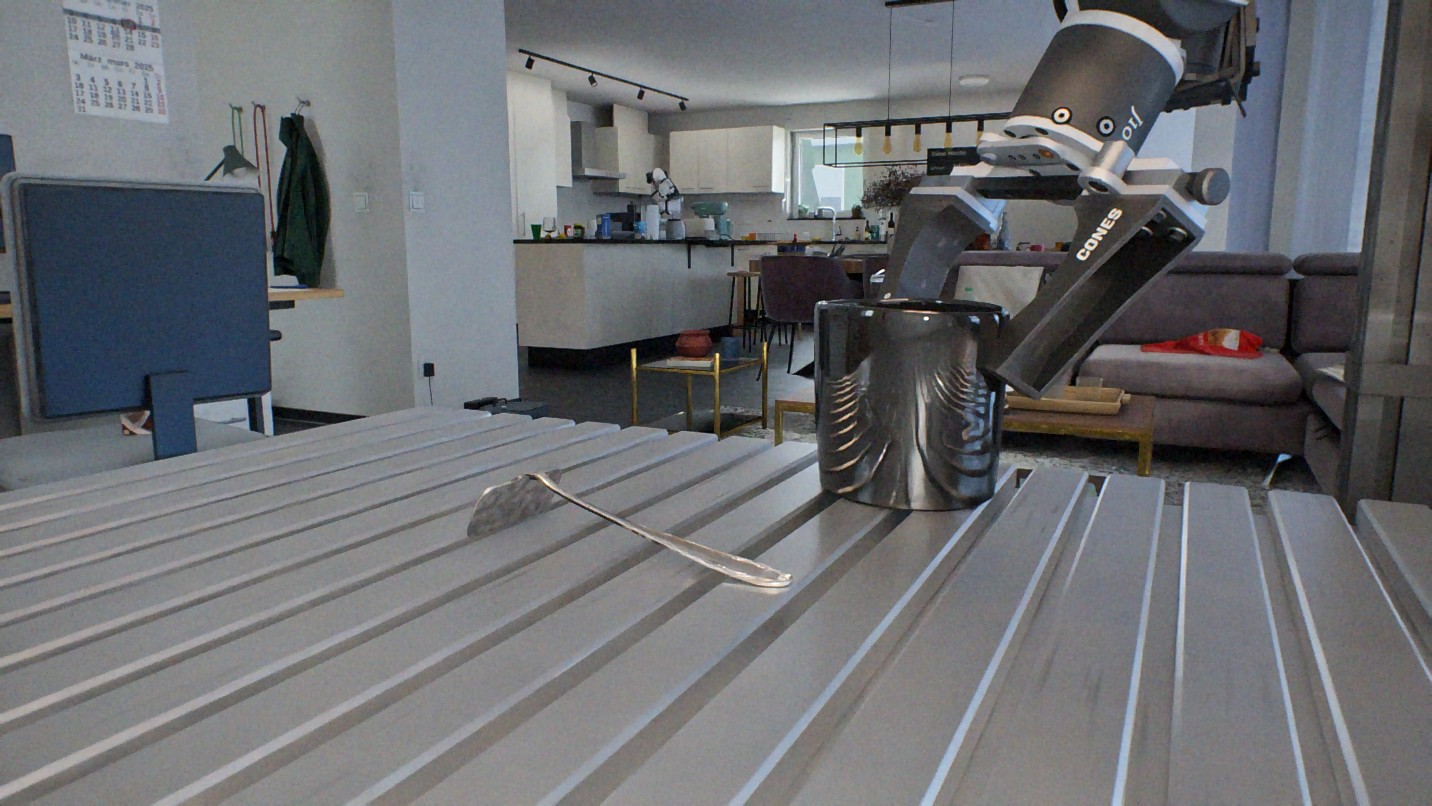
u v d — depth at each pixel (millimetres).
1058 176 392
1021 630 271
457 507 384
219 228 1764
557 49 7404
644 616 269
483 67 4501
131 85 3014
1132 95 378
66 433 1953
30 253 1538
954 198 436
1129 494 395
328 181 4281
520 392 5486
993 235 9683
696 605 274
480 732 208
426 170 4212
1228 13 396
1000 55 7653
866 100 10018
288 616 276
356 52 4093
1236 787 181
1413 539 334
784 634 253
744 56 7684
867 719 208
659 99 9937
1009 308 4034
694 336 4152
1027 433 4216
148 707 213
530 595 281
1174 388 3364
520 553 321
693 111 10826
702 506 377
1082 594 282
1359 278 514
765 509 373
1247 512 368
